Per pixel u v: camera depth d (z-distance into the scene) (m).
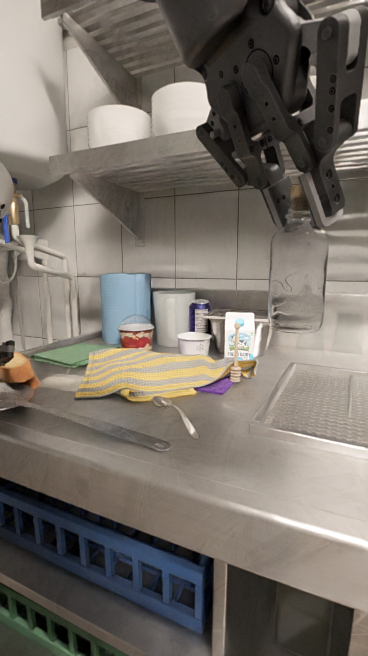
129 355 0.717
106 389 0.568
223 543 0.286
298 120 0.191
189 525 0.298
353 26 0.149
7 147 0.809
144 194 1.041
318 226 0.220
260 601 0.614
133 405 0.520
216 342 0.817
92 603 0.475
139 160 0.668
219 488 0.298
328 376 0.650
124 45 0.841
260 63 0.181
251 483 0.332
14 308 1.373
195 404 0.524
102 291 0.925
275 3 0.162
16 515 0.563
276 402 0.525
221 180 0.903
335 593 0.251
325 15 0.723
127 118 0.772
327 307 0.837
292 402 0.525
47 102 0.865
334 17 0.144
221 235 0.962
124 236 1.097
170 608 0.447
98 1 0.743
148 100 0.984
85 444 0.406
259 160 0.227
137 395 0.552
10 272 1.347
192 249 1.006
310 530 0.252
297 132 0.191
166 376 0.612
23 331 1.316
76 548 0.563
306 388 0.585
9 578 0.513
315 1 0.687
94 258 1.162
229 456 0.380
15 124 0.804
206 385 0.594
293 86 0.182
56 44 0.887
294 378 0.637
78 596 0.485
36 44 0.819
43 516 0.528
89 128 0.810
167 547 0.574
